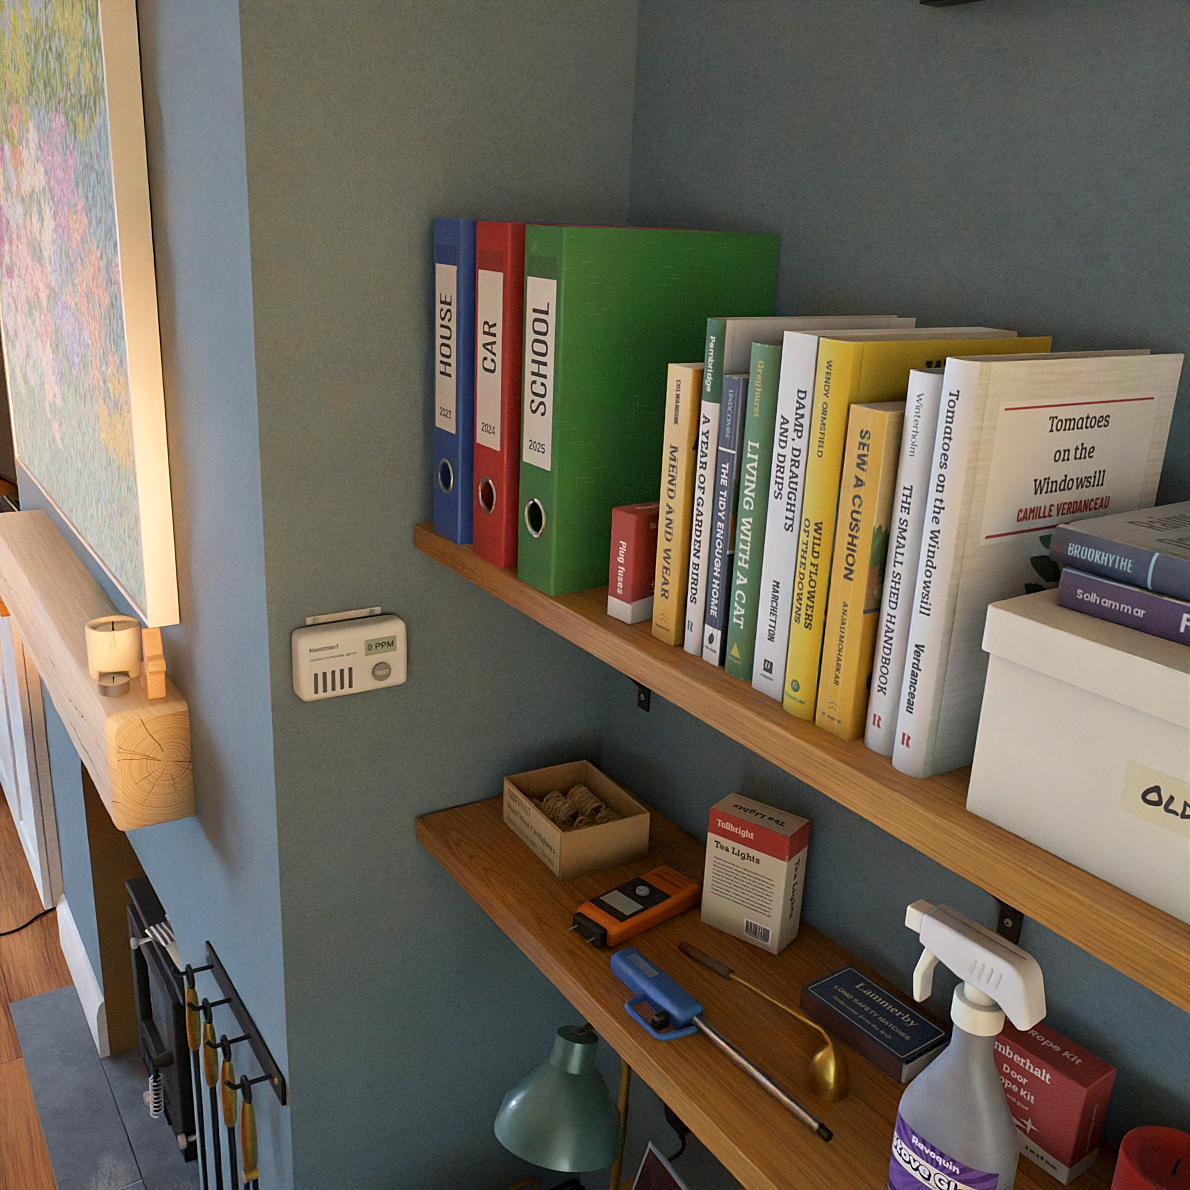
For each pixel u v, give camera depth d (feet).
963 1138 2.511
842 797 2.365
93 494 5.424
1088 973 2.908
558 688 4.523
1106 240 2.606
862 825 3.516
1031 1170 2.826
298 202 3.470
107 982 8.433
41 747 9.360
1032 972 2.399
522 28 3.692
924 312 3.059
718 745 4.067
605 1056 5.051
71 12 4.445
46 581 6.320
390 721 4.154
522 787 4.307
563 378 3.101
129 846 8.229
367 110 3.503
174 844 5.558
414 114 3.584
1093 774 1.954
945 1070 2.541
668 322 3.262
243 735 4.235
